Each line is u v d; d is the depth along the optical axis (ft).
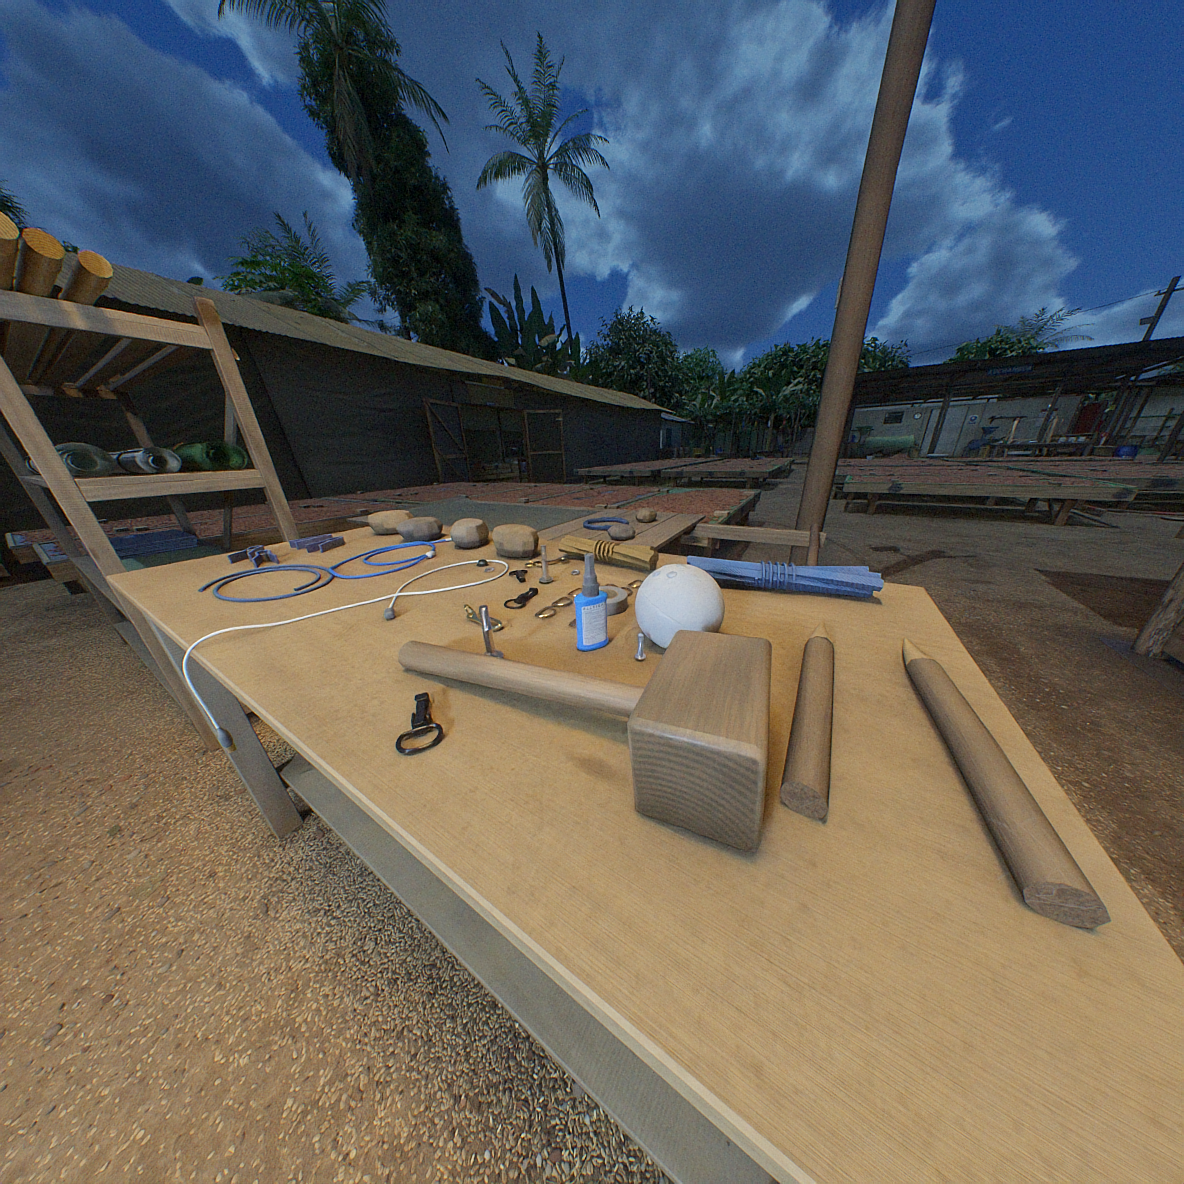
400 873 2.384
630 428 52.287
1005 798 0.632
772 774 0.782
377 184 49.632
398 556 2.570
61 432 13.339
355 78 49.254
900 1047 0.425
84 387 5.965
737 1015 0.454
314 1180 1.719
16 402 2.897
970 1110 0.384
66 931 2.673
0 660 6.508
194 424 16.100
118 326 3.249
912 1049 0.424
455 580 2.046
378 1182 1.708
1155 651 5.383
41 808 3.647
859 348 5.590
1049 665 5.336
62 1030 2.204
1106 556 9.890
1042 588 7.993
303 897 2.830
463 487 20.354
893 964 0.493
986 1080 0.402
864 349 78.483
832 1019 0.448
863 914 0.546
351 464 21.833
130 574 2.373
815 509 6.608
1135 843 3.000
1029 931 0.521
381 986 2.340
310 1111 1.901
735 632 1.377
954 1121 0.378
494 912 0.567
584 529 6.008
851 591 1.594
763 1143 0.372
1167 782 3.508
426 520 2.951
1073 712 4.425
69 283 2.870
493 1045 2.092
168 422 15.463
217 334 3.762
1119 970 0.480
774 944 0.517
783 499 21.738
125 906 2.812
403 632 1.467
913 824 0.670
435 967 2.418
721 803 0.592
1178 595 5.125
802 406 50.544
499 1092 1.937
